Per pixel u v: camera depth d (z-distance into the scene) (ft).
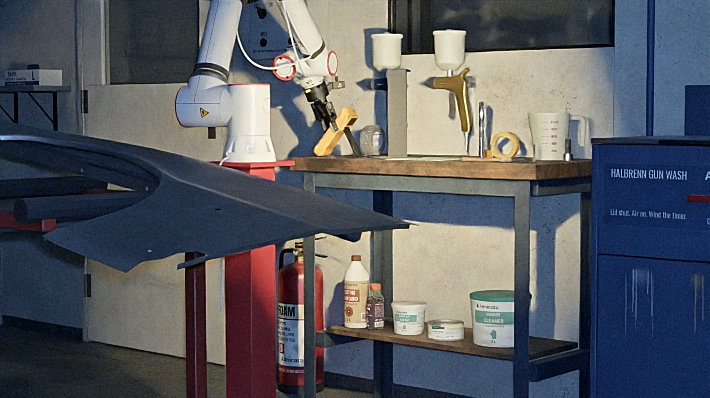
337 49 15.560
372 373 15.472
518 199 12.253
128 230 7.522
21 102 19.842
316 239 15.365
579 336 13.237
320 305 15.515
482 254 14.323
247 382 11.926
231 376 12.047
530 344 13.132
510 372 14.162
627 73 13.031
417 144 14.838
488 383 14.364
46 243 19.616
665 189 11.002
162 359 17.619
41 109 19.114
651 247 11.120
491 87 14.124
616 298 11.370
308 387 14.188
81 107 18.710
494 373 14.303
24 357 17.794
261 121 11.813
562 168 12.351
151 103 17.749
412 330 13.697
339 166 13.609
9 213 7.892
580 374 13.262
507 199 14.065
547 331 13.820
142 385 15.962
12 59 19.936
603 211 11.408
